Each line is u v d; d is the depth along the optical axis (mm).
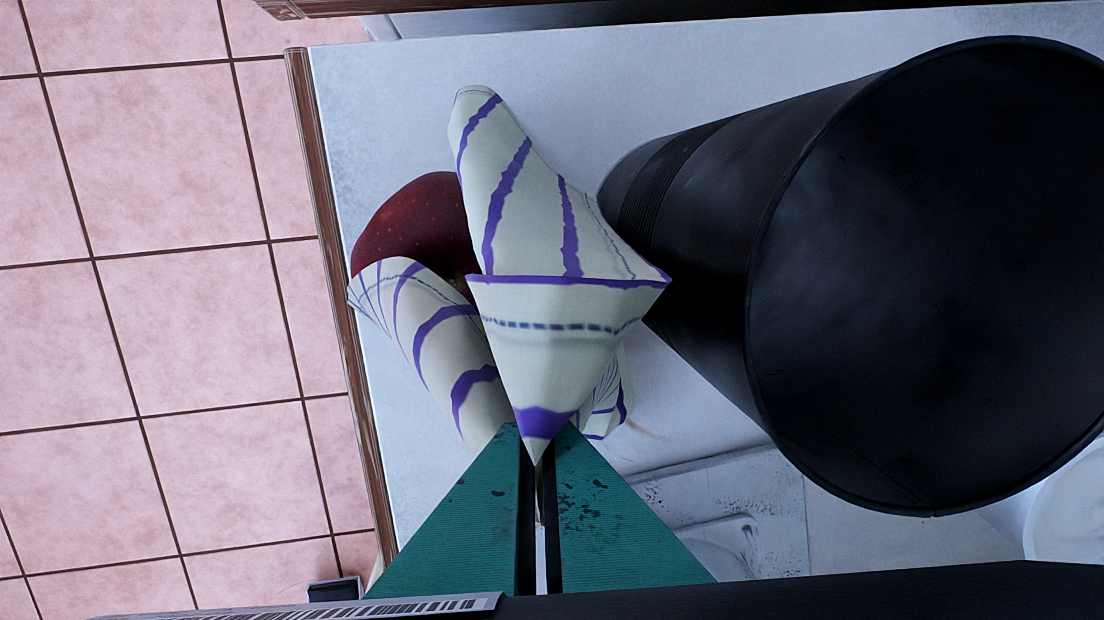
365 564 1346
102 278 1125
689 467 336
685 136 212
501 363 91
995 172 157
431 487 330
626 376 325
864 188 218
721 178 140
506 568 66
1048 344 148
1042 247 152
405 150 284
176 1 1025
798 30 292
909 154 183
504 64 280
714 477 337
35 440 1186
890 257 212
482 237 154
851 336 217
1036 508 284
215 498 1263
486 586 64
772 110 148
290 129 1099
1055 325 148
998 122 143
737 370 124
